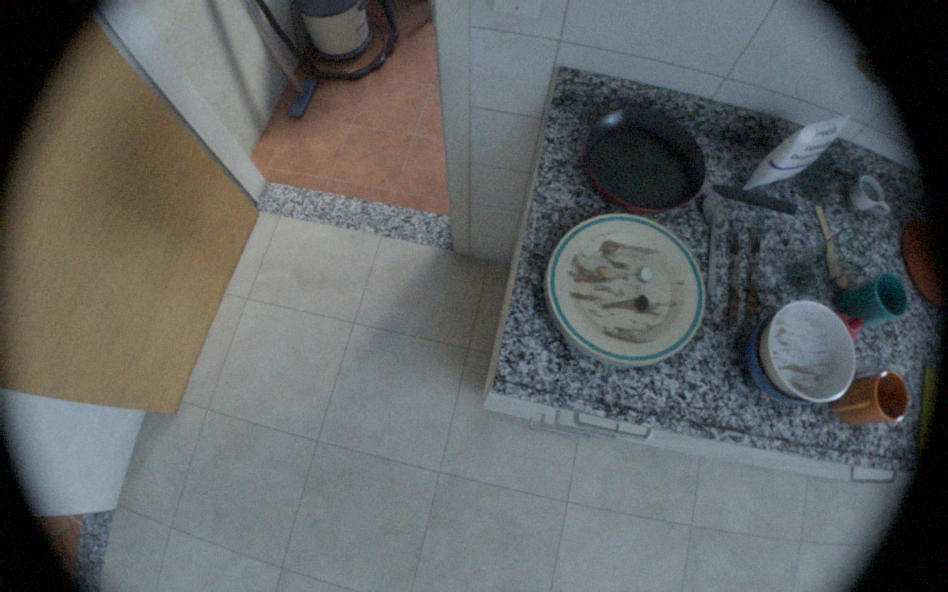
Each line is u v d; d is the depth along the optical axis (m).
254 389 1.513
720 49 0.621
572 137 0.772
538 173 0.749
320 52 1.935
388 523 1.377
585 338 0.614
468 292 1.615
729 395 0.630
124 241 1.092
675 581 1.305
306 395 1.505
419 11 2.077
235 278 1.643
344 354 1.548
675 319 0.625
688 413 0.623
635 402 0.629
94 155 0.924
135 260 1.148
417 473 1.424
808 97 0.646
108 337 1.109
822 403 0.622
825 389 0.555
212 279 1.523
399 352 1.548
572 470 1.421
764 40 0.579
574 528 1.365
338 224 1.707
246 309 1.604
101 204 0.986
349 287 1.626
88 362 1.053
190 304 1.435
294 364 1.539
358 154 1.807
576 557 1.338
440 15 0.687
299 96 1.879
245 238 1.662
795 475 1.394
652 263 0.664
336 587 1.316
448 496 1.401
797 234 0.711
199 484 1.412
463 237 1.503
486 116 0.913
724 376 0.639
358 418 1.480
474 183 1.174
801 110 0.677
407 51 1.988
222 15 1.399
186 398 1.503
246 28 1.549
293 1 1.675
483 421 1.473
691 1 0.561
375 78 1.937
